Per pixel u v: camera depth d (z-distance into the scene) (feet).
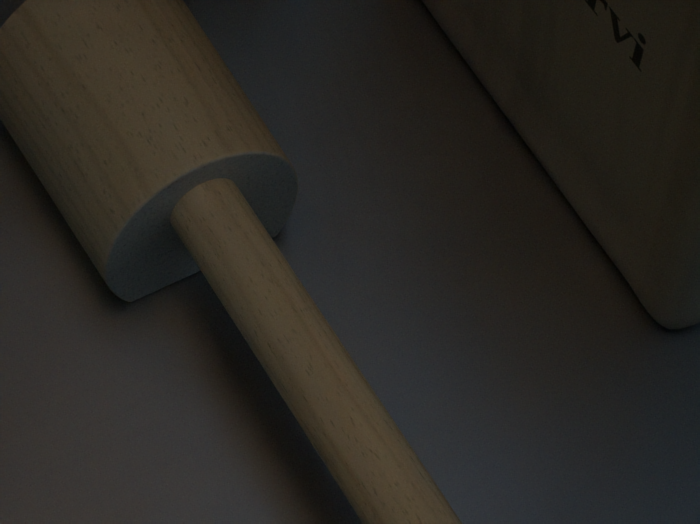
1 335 2.218
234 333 2.232
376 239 2.308
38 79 2.212
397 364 2.220
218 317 2.243
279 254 2.114
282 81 2.425
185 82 2.179
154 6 2.244
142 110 2.153
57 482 2.125
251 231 2.114
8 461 2.136
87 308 2.241
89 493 2.120
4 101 2.263
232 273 2.092
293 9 2.486
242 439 2.162
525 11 2.254
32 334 2.220
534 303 2.271
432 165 2.368
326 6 2.491
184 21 2.259
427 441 2.171
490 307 2.266
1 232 2.290
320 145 2.376
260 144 2.167
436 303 2.265
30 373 2.194
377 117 2.402
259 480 2.137
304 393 2.023
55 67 2.202
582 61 2.179
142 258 2.191
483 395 2.204
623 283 2.291
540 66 2.273
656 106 2.073
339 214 2.324
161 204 2.132
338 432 1.996
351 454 1.984
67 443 2.150
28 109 2.224
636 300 2.280
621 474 2.160
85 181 2.164
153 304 2.248
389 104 2.414
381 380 2.209
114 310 2.241
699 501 2.148
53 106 2.196
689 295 2.197
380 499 1.959
